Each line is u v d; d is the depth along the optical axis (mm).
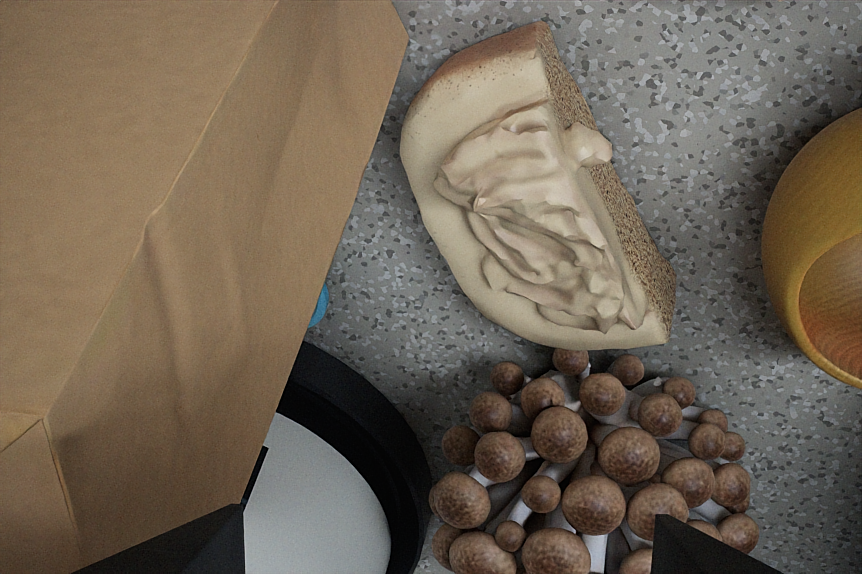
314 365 587
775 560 626
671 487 500
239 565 186
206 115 288
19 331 239
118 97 296
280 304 357
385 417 599
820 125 486
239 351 319
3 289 248
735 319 546
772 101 484
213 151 291
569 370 537
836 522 604
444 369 591
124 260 252
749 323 546
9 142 284
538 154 455
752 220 516
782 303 456
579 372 540
